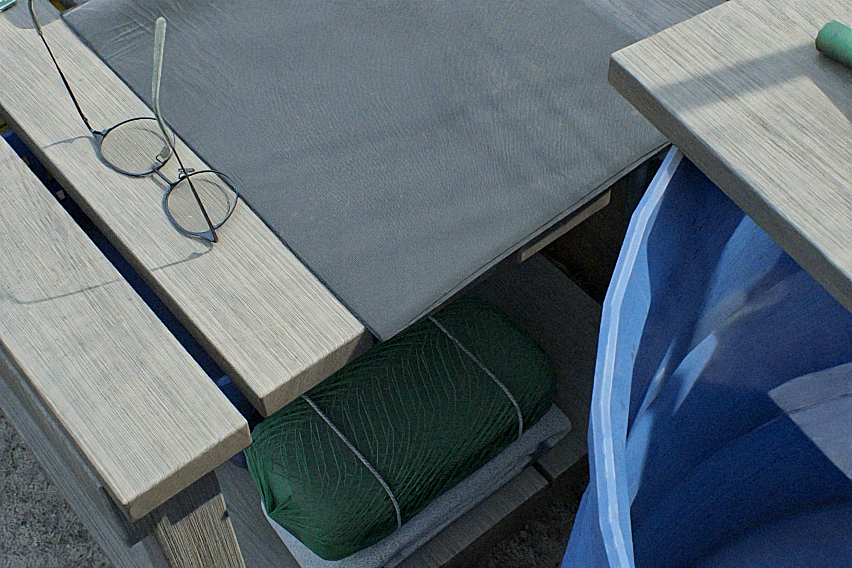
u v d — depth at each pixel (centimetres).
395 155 73.7
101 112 77.0
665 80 50.1
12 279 68.8
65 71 79.5
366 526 106.6
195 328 66.8
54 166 74.5
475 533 115.5
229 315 66.8
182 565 73.3
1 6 83.3
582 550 54.4
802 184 46.3
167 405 63.3
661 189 48.5
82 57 80.3
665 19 80.9
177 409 63.1
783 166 46.9
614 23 80.4
